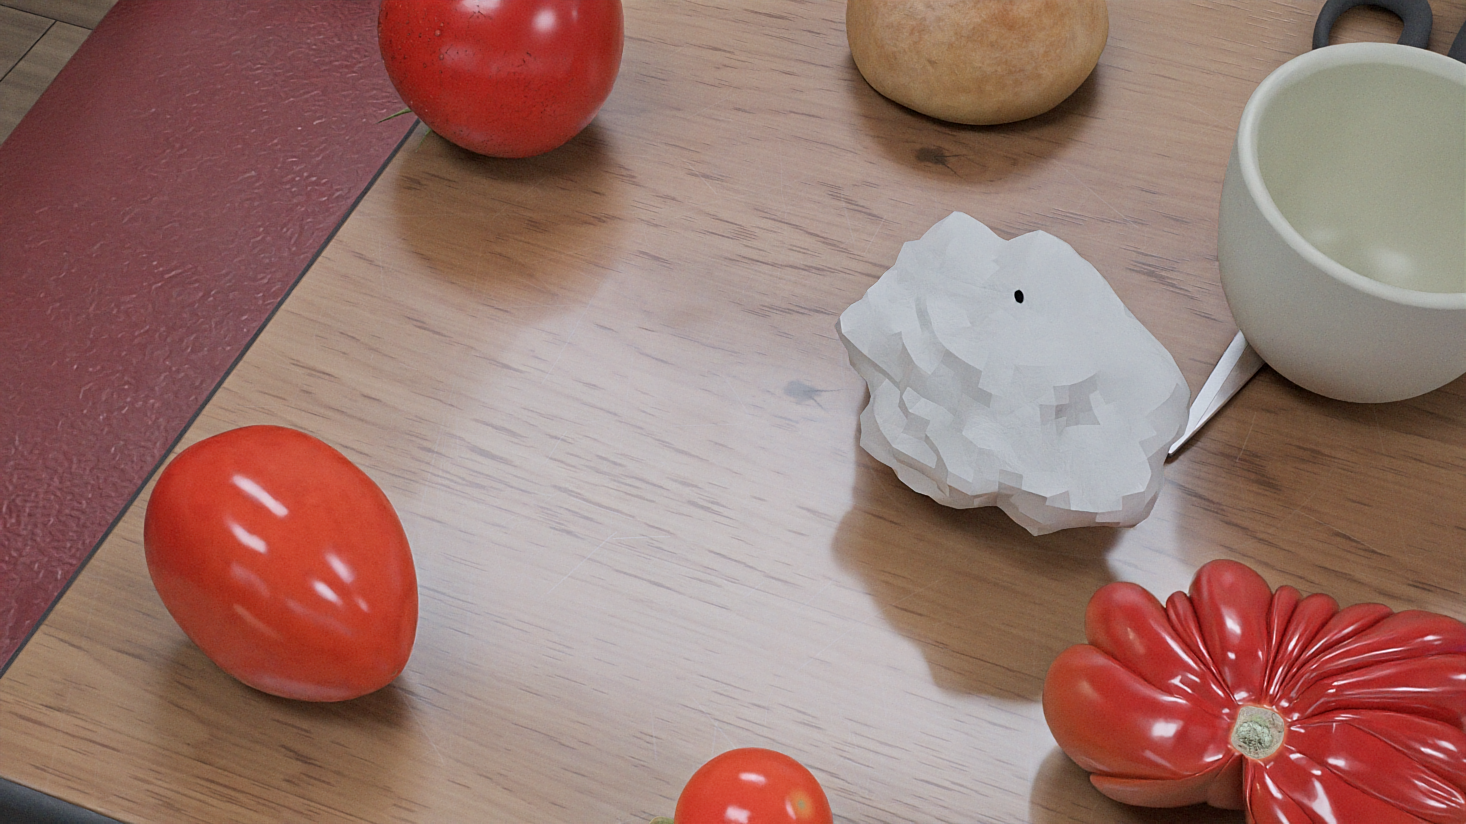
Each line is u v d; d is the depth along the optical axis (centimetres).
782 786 58.8
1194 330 72.8
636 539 68.0
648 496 68.9
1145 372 64.2
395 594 62.1
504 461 69.8
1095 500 63.7
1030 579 67.0
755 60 80.6
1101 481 63.7
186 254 112.5
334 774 63.2
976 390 64.3
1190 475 69.3
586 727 64.0
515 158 77.7
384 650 61.8
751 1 82.5
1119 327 65.2
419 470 69.6
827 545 67.8
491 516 68.5
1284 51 80.7
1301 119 70.4
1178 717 59.4
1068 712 60.8
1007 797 62.6
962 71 76.5
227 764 63.4
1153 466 64.0
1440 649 59.8
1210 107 79.0
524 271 74.5
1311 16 81.9
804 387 71.5
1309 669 59.1
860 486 69.1
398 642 62.1
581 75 74.2
